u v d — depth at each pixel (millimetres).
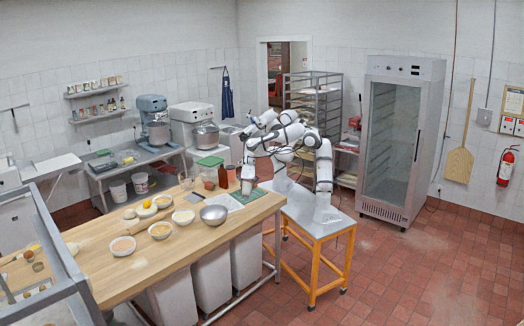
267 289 2615
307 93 3938
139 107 4007
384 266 2789
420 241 3096
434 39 3126
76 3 3195
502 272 2440
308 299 2477
